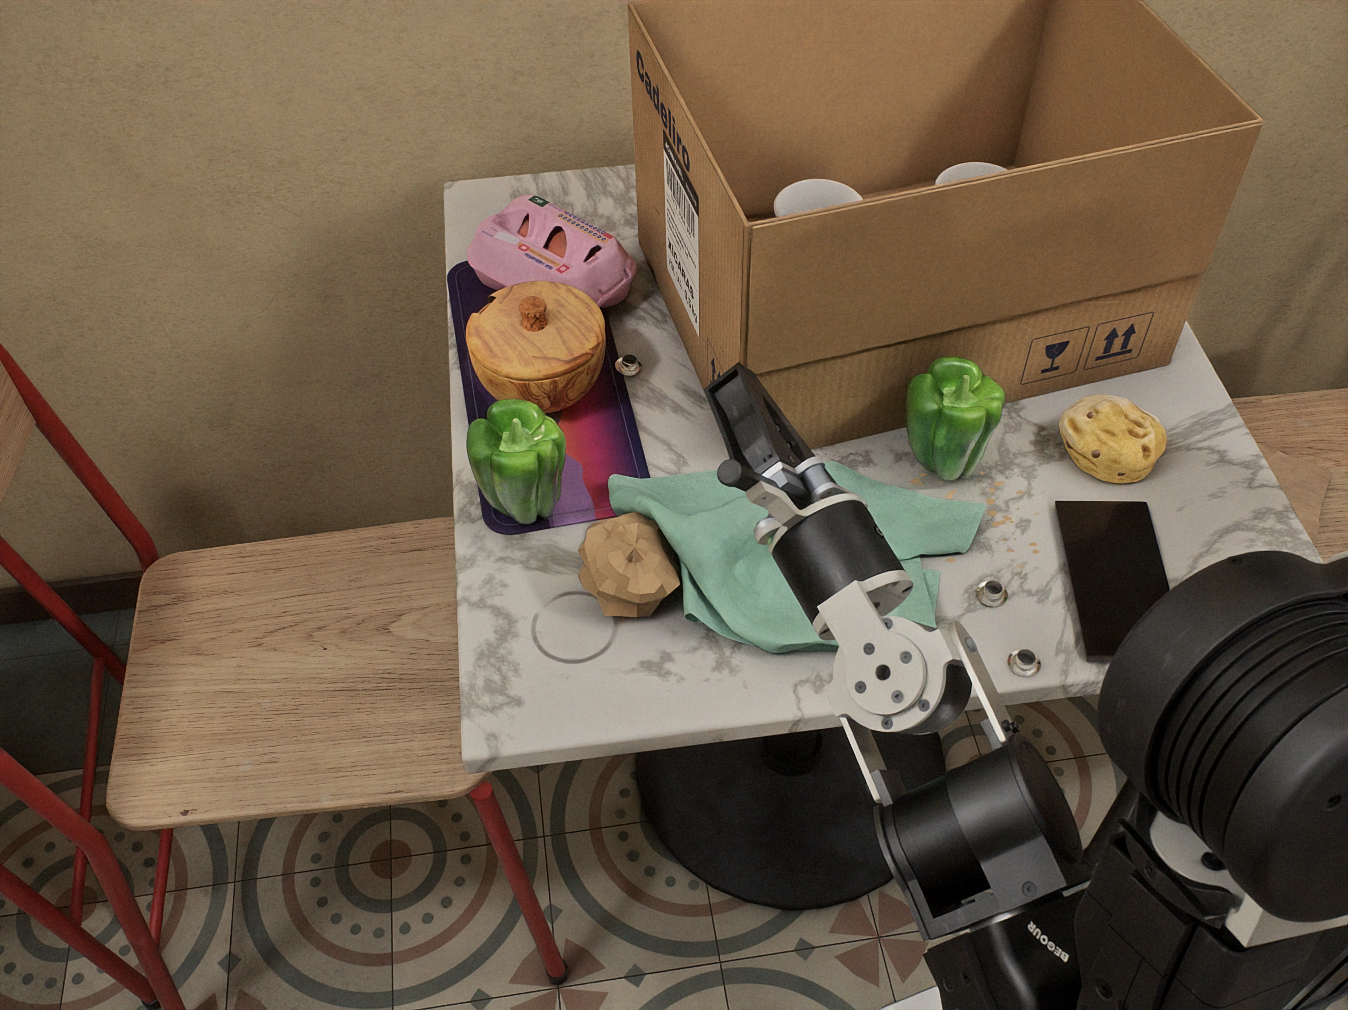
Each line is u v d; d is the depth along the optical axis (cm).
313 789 124.4
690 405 116.6
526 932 161.6
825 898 162.2
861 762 63.9
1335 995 77.1
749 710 96.5
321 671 132.8
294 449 175.1
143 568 145.8
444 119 140.0
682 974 158.0
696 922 162.0
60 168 137.5
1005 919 56.3
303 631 136.0
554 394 110.1
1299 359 192.4
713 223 100.1
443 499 187.5
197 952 160.6
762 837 166.1
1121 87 115.5
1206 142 98.3
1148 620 46.1
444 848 168.9
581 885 165.4
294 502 183.2
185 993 157.4
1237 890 46.7
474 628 101.6
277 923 162.8
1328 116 158.0
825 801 168.3
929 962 60.2
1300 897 43.1
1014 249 100.9
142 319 154.5
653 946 160.2
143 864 168.1
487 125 141.4
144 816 122.8
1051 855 57.3
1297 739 40.6
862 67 122.9
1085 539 105.2
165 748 127.4
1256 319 184.2
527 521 105.6
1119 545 104.8
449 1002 156.2
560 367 108.2
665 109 106.6
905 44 122.4
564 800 173.0
